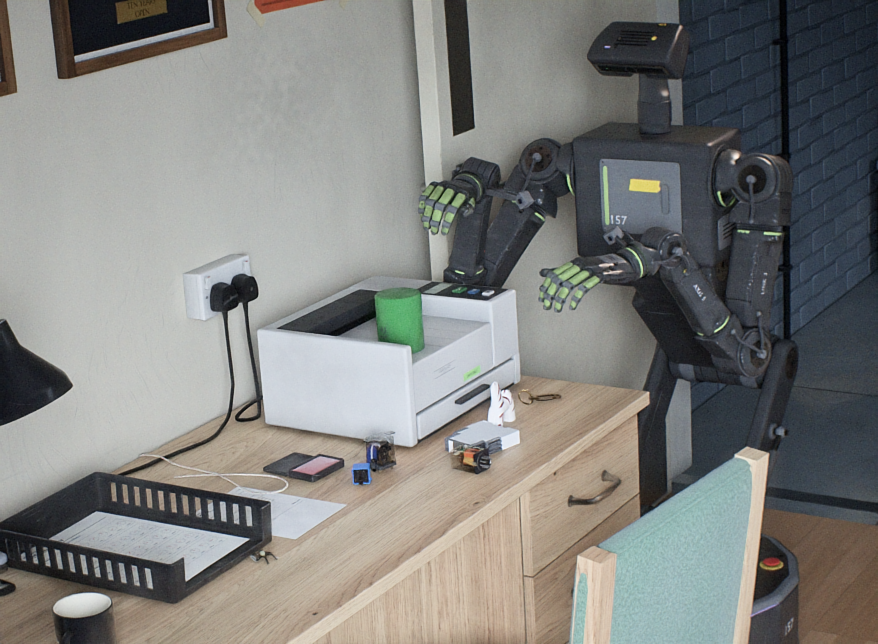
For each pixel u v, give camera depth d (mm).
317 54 3585
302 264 3612
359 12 3686
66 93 3031
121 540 2873
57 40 2986
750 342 3347
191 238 3329
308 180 3601
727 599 2538
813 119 5930
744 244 3367
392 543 2784
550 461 3053
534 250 4030
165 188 3258
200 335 3377
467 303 3346
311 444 3229
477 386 3303
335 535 2833
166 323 3296
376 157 3785
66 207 3059
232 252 3430
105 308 3161
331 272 3694
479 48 3762
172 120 3255
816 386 5456
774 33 5590
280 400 3292
